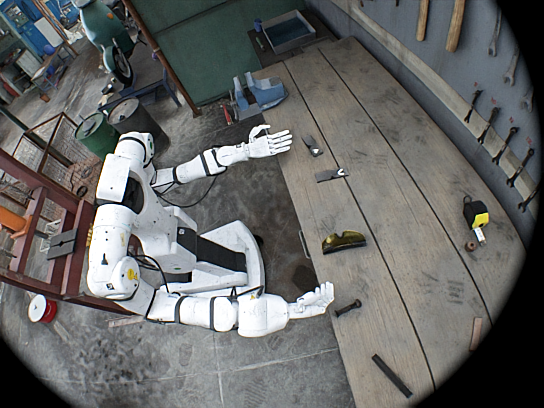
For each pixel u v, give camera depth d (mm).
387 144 1008
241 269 1340
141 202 806
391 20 1031
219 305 650
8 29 5079
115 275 609
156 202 890
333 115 1183
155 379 1512
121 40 2898
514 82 546
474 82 705
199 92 2753
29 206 1318
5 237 2865
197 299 735
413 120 1030
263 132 2457
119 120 2350
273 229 1869
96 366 1657
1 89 5725
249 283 1414
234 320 621
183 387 1440
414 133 995
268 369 1376
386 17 1059
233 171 2300
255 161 2285
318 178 1016
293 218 1868
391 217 847
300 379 1299
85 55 5759
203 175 1049
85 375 1634
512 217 708
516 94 553
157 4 2032
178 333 1648
